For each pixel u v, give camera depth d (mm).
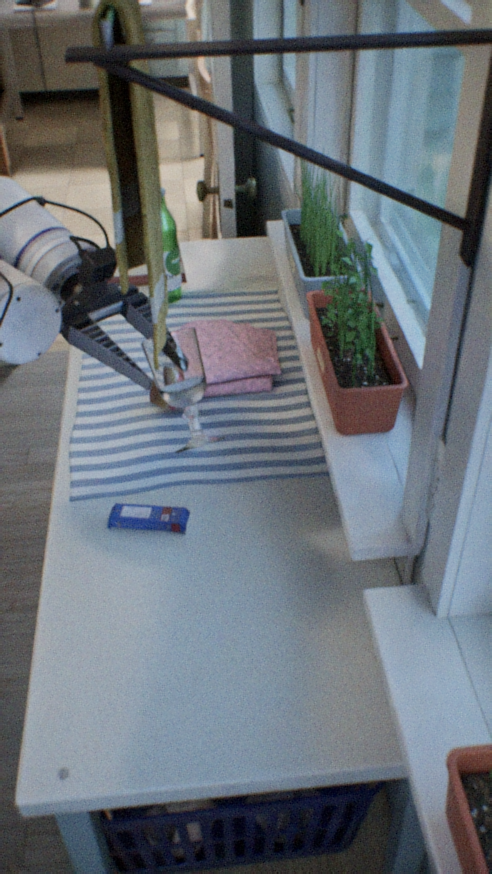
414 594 924
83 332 1020
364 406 1102
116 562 1130
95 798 879
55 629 1045
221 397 1414
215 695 968
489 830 660
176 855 1207
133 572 1116
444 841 714
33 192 4312
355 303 1145
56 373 3043
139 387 1440
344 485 1063
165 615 1060
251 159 2679
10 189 1108
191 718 946
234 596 1082
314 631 1036
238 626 1044
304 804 1068
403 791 1001
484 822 665
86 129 5026
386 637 880
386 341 1167
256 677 986
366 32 1366
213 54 573
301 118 1592
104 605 1074
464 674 843
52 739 928
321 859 1220
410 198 665
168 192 4281
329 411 1183
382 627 890
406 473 1079
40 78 5257
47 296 955
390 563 1121
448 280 768
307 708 953
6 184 1114
